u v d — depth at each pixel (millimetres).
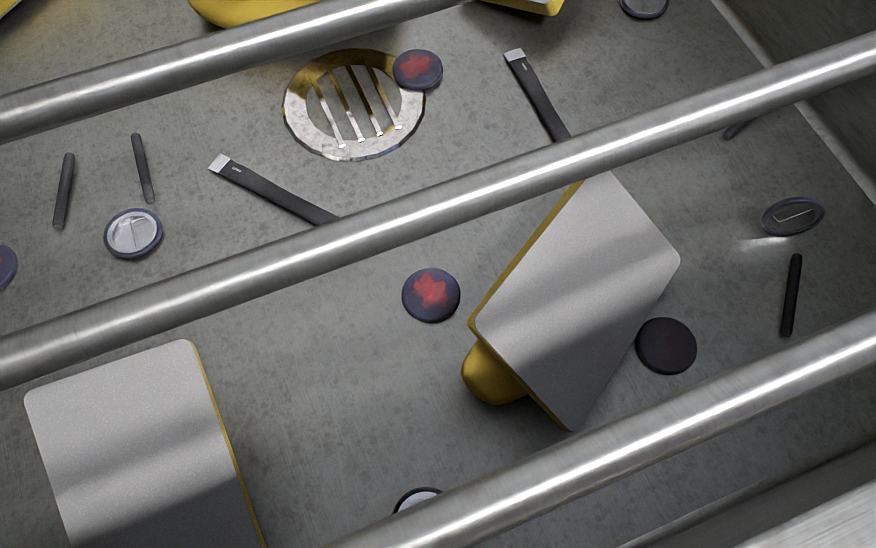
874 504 105
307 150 432
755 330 381
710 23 478
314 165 427
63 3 484
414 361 373
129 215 407
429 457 351
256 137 436
